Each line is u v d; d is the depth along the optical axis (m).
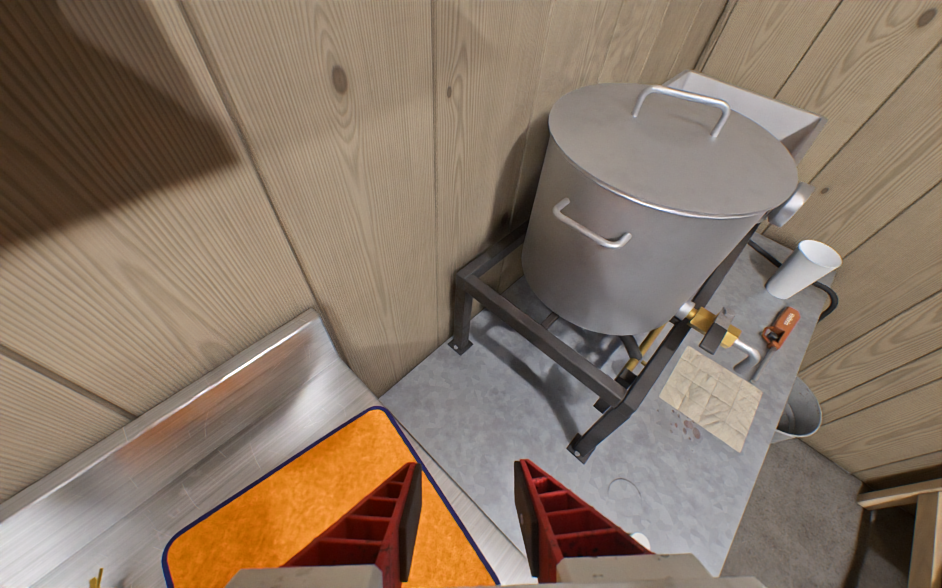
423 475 0.408
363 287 0.473
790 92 0.882
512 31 0.405
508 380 0.746
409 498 0.102
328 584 0.064
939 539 0.982
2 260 0.210
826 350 1.151
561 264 0.485
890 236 0.902
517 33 0.412
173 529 0.365
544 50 0.468
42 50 0.178
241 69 0.242
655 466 0.663
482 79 0.414
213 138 0.253
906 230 0.877
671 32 0.734
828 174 0.917
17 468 0.284
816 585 1.117
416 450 0.425
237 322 0.358
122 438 0.321
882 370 1.076
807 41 0.817
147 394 0.331
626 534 0.081
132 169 0.230
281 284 0.371
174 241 0.273
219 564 0.349
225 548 0.357
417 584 0.350
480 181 0.532
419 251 0.521
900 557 1.177
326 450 0.417
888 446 1.184
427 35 0.329
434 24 0.330
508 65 0.432
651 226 0.378
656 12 0.635
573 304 0.514
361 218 0.400
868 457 1.250
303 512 0.379
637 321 0.506
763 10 0.837
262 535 0.365
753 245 0.990
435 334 0.735
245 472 0.400
